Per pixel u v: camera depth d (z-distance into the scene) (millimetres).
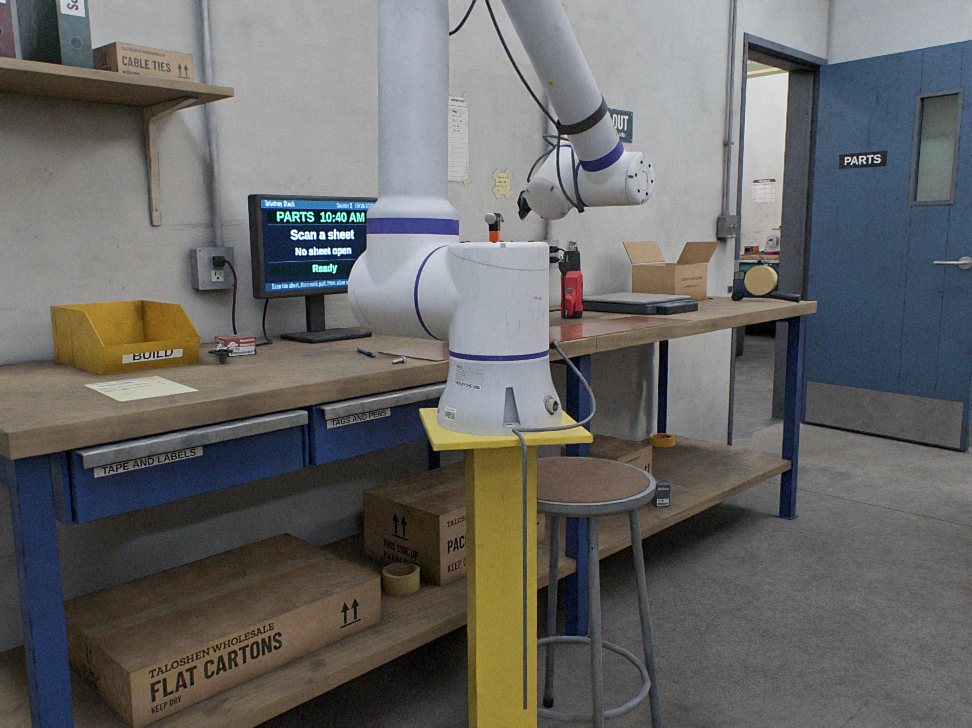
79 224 1948
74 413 1341
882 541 3129
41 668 1327
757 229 9560
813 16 4577
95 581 2062
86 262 1968
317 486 2512
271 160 2288
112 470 1348
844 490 3738
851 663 2258
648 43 3500
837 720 1999
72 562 2017
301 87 2332
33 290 1892
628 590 2720
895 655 2299
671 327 2505
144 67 1812
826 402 4884
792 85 4871
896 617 2521
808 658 2285
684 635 2417
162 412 1386
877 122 4490
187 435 1399
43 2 1658
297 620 1809
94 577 2059
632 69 3438
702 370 4115
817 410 4932
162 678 1597
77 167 1932
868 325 4645
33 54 1743
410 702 2088
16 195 1848
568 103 1433
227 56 2166
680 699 2090
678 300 2954
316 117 2377
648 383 3775
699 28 3769
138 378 1656
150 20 2017
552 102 1452
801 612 2557
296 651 1815
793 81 4864
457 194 2802
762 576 2822
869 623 2484
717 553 3024
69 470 1362
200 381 1620
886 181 4487
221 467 1487
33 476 1287
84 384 1601
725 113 4014
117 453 1317
